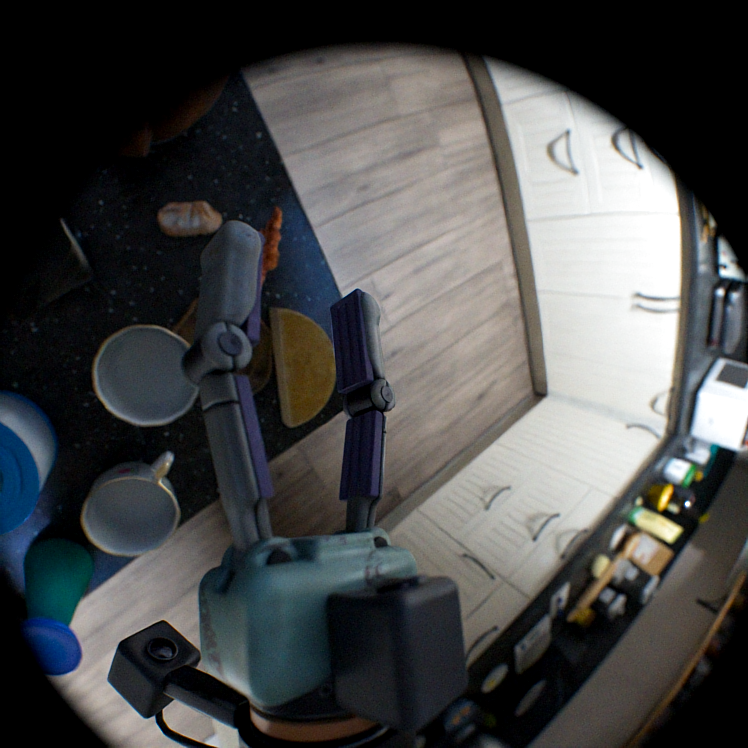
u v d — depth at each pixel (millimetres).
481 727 1452
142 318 327
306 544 82
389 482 1862
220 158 309
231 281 85
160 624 129
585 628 1599
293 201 361
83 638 1251
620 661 1440
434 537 1641
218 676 73
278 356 399
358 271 1361
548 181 1321
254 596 66
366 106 1130
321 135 1099
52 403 307
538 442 1846
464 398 1942
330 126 1101
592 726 1294
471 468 1884
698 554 1621
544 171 1303
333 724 70
